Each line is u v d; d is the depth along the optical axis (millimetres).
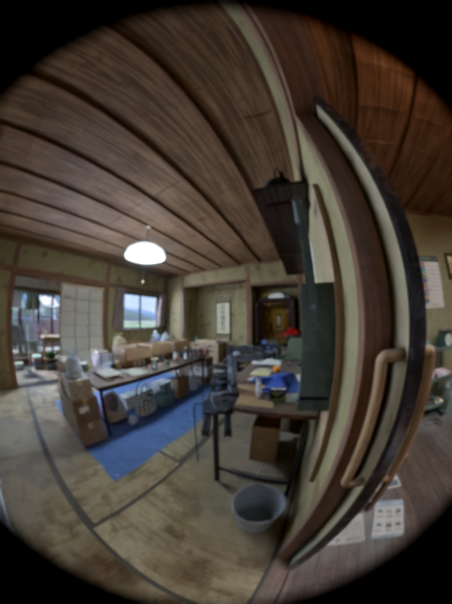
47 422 946
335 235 384
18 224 1054
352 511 105
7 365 1150
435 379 627
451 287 704
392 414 159
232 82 370
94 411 1065
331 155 252
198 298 5017
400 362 175
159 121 619
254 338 3739
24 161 402
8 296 1277
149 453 1038
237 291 4479
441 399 540
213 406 722
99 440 1017
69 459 648
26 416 832
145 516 413
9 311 1293
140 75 248
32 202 861
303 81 146
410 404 125
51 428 894
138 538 238
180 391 2271
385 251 219
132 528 296
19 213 900
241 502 530
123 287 3474
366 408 209
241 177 1201
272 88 336
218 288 4739
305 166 516
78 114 340
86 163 784
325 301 426
